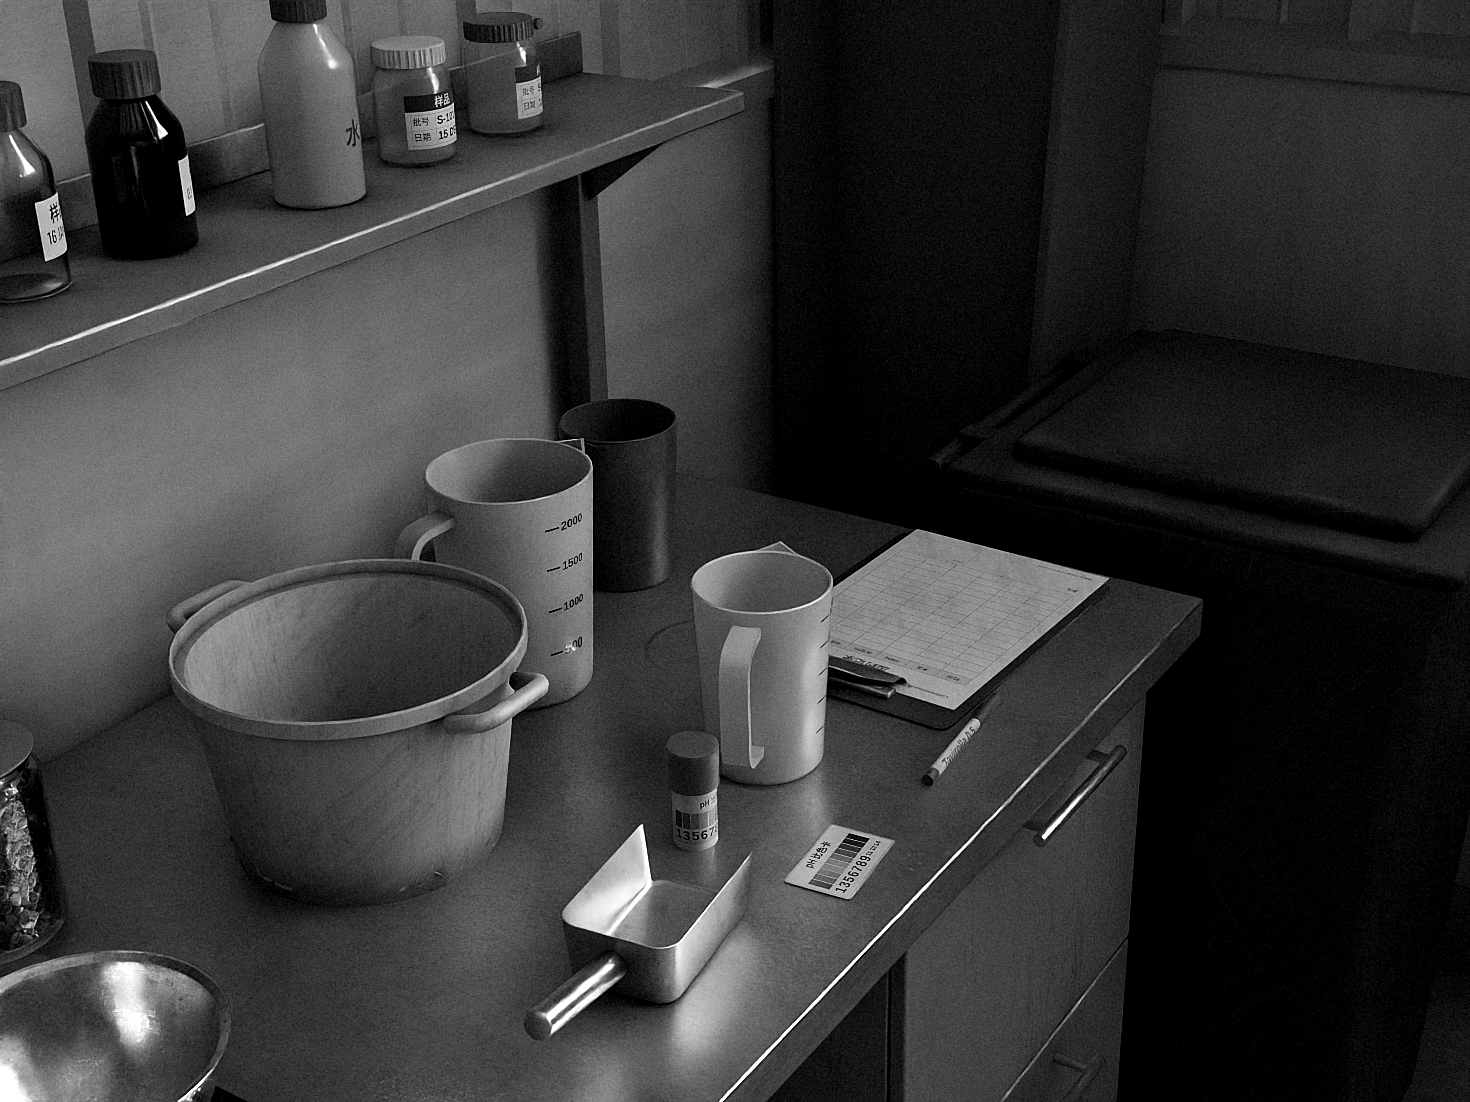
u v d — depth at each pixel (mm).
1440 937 2392
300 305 1803
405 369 1941
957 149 2403
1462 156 2335
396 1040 1326
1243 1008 2136
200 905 1469
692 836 1511
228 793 1450
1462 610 1958
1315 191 2444
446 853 1469
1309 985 2076
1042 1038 1887
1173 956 2159
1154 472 1960
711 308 2376
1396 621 1834
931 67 2381
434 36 1895
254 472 1800
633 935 1421
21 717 1641
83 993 1251
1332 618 1886
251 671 1564
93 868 1516
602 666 1782
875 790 1588
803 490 2614
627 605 1889
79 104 1575
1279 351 2239
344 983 1382
